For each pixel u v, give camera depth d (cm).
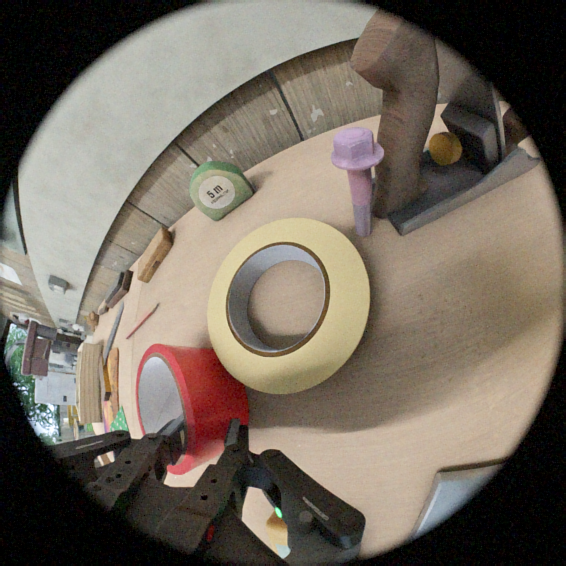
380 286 10.6
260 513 6.9
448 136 5.9
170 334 19.4
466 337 6.7
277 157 22.6
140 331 24.7
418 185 9.0
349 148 5.7
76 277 41.6
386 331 9.4
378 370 8.8
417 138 5.7
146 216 32.6
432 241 9.5
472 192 7.4
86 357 32.2
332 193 15.2
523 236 5.3
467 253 7.9
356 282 9.0
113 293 36.5
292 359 9.1
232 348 11.2
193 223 27.0
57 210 18.2
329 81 15.0
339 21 6.0
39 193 12.4
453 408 5.6
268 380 9.3
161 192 28.4
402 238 10.8
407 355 8.3
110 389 26.0
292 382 8.6
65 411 469.2
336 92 16.5
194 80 11.8
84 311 79.4
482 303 6.6
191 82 11.9
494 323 5.8
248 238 14.4
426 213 9.0
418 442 5.8
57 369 173.5
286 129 22.4
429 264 9.3
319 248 10.8
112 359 29.4
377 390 8.4
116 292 36.4
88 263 37.5
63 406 473.5
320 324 9.1
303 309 12.6
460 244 8.4
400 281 10.0
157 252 26.8
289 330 12.5
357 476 6.4
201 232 24.1
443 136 6.2
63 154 10.8
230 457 5.3
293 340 12.1
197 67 10.3
